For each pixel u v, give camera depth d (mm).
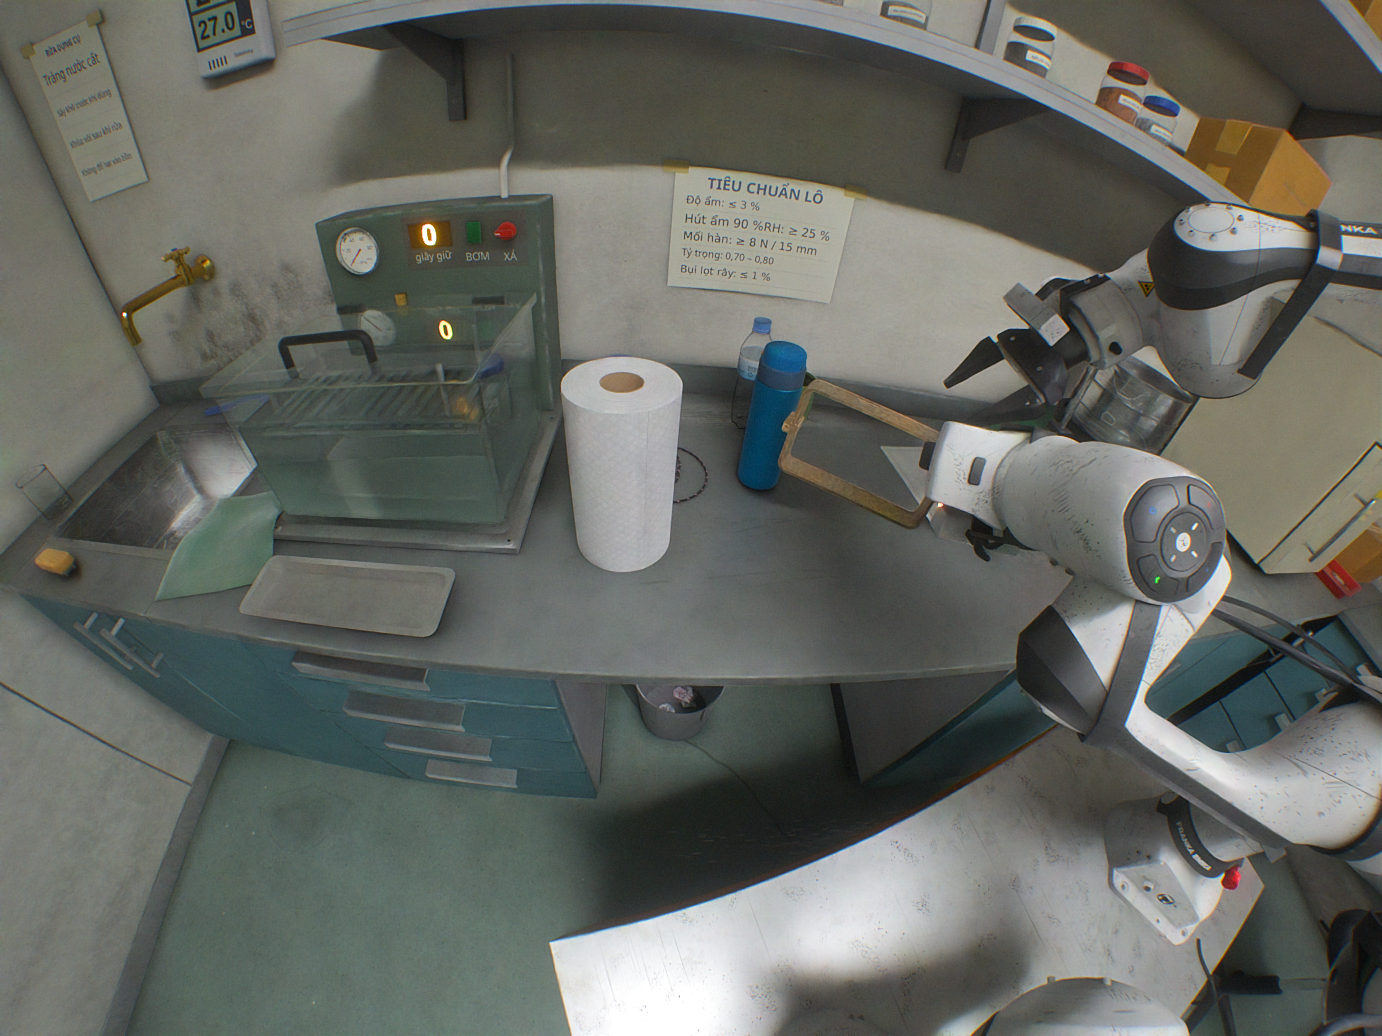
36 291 417
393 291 617
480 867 951
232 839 824
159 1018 454
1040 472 260
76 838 471
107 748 602
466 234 570
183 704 768
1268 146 320
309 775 1014
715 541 633
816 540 652
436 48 408
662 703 1344
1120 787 497
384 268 588
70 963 362
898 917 400
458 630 494
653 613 541
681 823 1101
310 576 512
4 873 311
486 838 1006
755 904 412
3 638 404
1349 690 156
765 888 425
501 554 580
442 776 821
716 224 689
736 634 531
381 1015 642
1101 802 484
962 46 327
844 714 1297
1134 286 308
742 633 533
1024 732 884
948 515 378
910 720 933
